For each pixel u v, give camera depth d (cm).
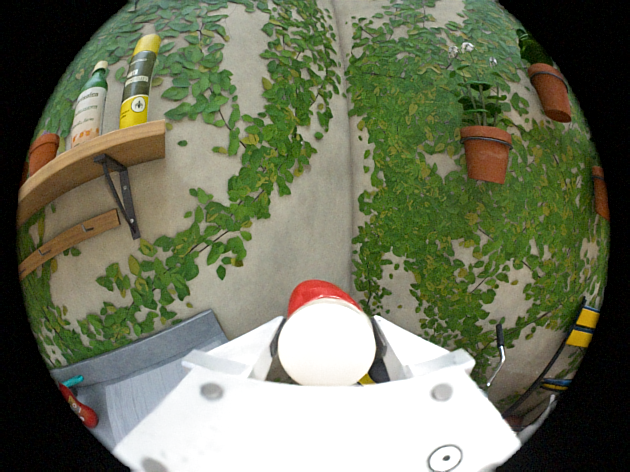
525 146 22.5
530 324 26.9
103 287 20.1
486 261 42.7
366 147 65.1
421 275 63.2
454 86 32.2
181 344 34.5
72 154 5.3
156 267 30.0
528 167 24.0
